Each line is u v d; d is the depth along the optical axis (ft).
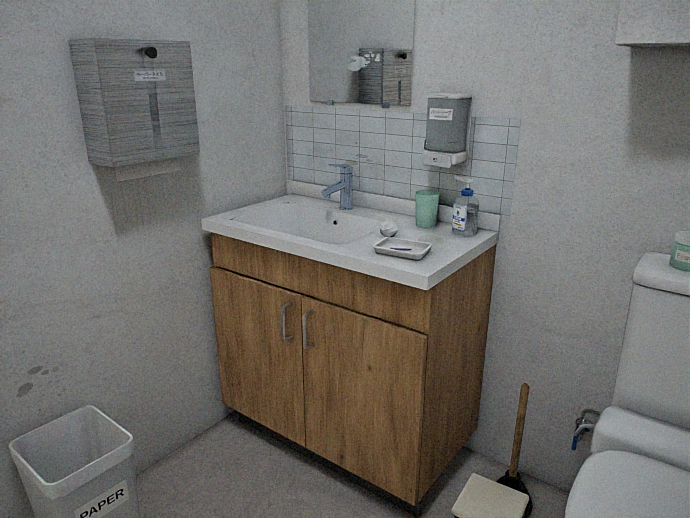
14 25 3.894
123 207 4.911
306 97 6.062
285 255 5.045
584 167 4.487
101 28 4.408
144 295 5.294
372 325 4.542
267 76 6.004
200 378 6.142
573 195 4.604
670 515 3.217
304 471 5.732
